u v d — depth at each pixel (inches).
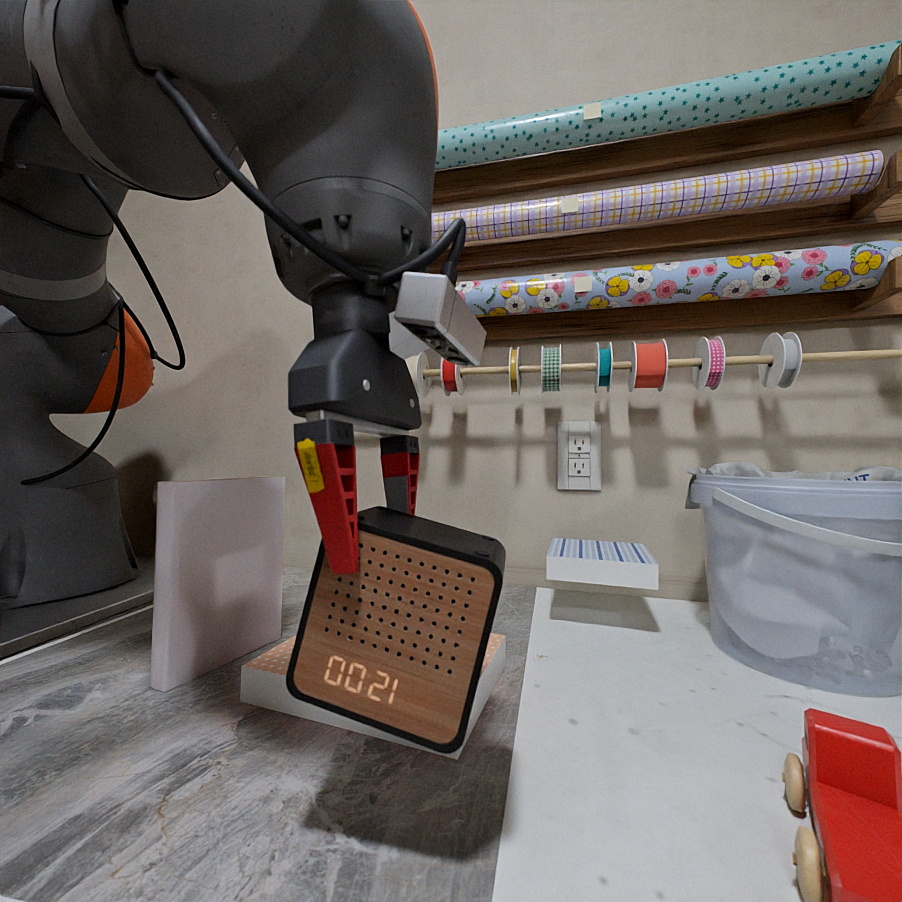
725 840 10.05
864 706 15.62
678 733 13.78
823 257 22.82
